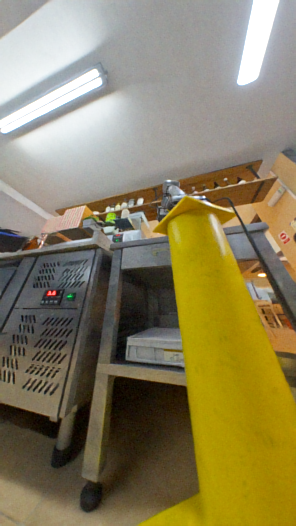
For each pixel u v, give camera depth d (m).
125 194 2.246
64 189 2.208
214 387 0.187
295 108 1.310
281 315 5.321
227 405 0.173
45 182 2.091
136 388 0.741
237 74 1.126
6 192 2.098
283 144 1.591
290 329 3.488
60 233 1.851
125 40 0.990
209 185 2.072
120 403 0.619
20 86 1.197
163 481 0.336
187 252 0.305
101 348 0.438
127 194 2.245
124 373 0.387
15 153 1.708
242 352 0.193
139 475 0.348
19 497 0.304
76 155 1.724
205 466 0.169
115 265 0.596
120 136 1.533
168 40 0.988
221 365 0.192
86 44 1.006
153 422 0.514
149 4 0.873
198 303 0.245
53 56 1.054
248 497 0.138
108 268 0.674
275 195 1.792
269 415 0.160
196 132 1.492
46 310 0.532
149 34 0.967
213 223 0.333
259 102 1.275
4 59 1.069
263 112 1.338
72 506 0.291
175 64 1.084
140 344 0.438
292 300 0.365
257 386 0.174
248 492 0.139
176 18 0.914
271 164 1.806
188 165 1.829
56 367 0.412
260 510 0.132
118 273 0.570
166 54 1.042
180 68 1.101
